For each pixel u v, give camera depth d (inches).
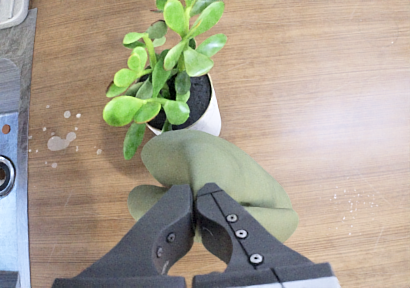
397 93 15.23
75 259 15.49
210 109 11.95
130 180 15.92
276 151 15.40
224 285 3.73
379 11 16.13
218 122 14.66
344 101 15.47
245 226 5.14
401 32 15.78
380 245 14.03
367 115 15.21
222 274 3.87
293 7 16.69
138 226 5.36
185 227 5.66
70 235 15.74
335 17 16.33
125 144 10.02
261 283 3.70
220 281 3.78
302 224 14.65
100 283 3.86
